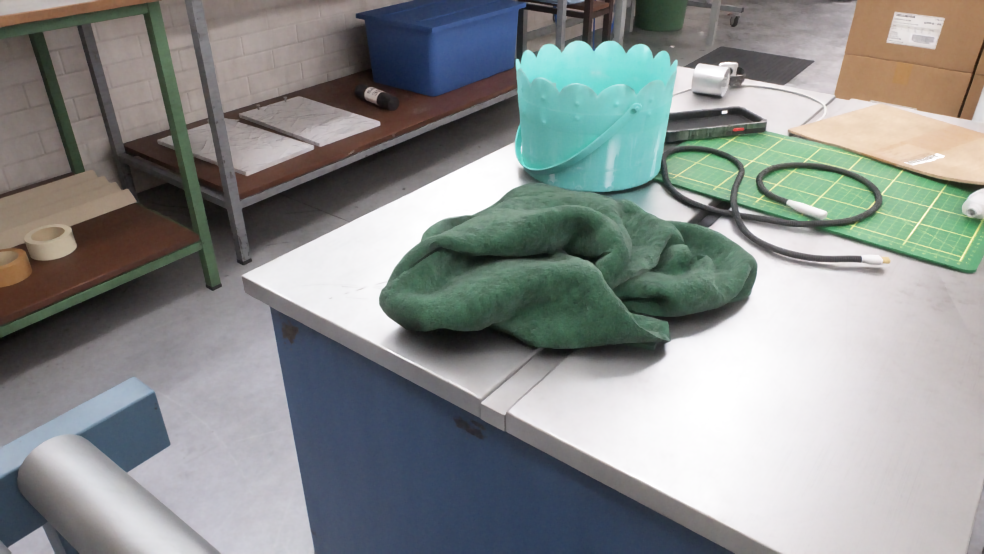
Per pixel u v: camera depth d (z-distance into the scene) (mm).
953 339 591
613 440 491
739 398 528
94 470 467
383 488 692
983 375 552
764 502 446
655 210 790
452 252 613
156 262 1886
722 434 496
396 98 2699
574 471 511
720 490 454
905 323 610
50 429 515
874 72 2551
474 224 616
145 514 437
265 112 2645
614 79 924
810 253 711
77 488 454
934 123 1023
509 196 787
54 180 2255
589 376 548
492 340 586
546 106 789
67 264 1822
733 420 508
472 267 622
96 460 478
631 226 702
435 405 582
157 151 2357
